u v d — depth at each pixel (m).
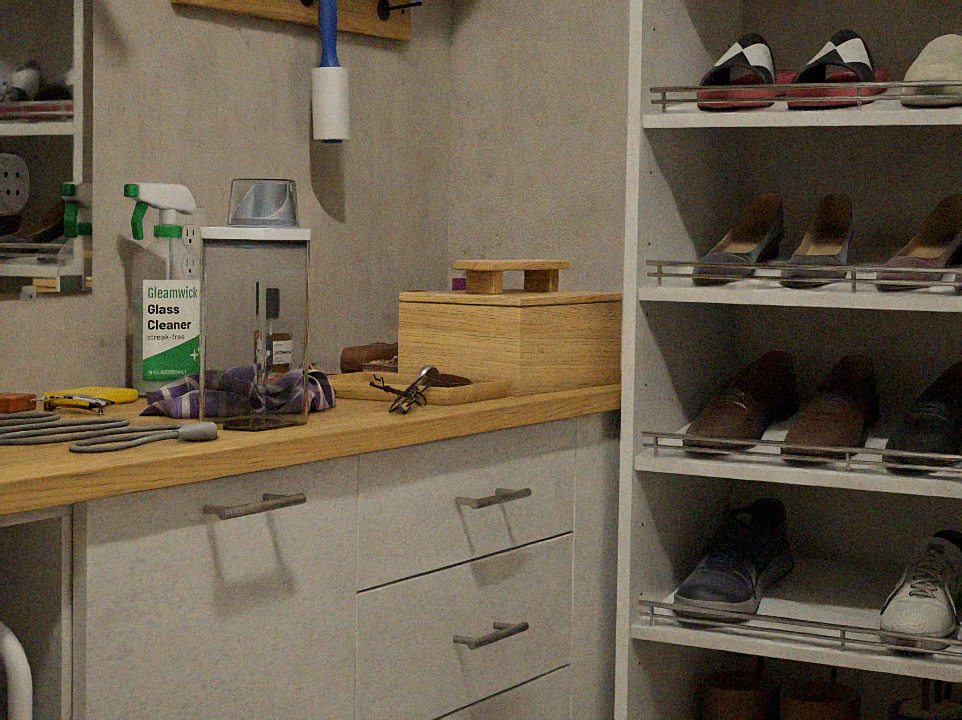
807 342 2.812
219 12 2.573
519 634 2.427
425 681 2.234
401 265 2.996
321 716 2.051
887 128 2.736
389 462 2.143
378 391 2.371
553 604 2.504
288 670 1.994
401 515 2.170
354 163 2.869
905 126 2.722
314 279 2.794
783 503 2.844
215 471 1.842
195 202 2.549
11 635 1.677
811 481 2.462
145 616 1.790
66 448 1.836
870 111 2.397
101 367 2.403
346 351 2.729
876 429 2.636
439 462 2.237
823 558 2.817
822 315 2.799
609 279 2.970
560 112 2.999
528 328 2.475
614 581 2.659
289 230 2.028
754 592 2.609
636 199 2.560
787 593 2.680
